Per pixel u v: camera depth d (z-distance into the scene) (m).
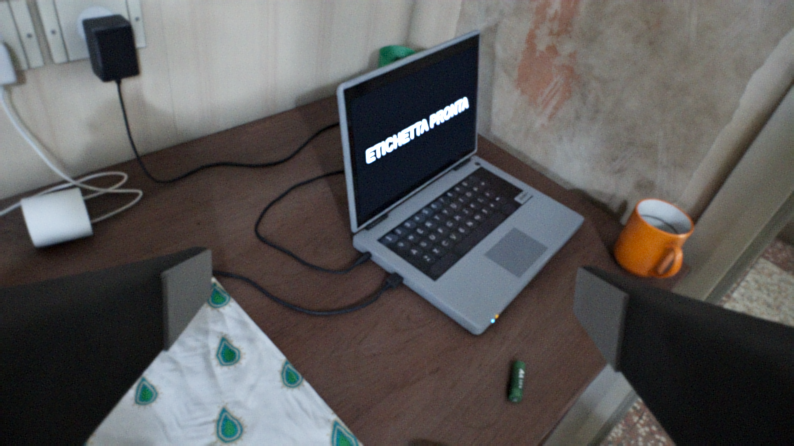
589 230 0.899
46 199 0.677
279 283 0.715
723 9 0.754
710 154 0.835
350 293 0.721
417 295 0.736
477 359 0.674
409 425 0.596
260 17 0.893
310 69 1.034
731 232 0.839
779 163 0.759
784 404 0.071
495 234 0.826
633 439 1.464
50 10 0.672
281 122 0.995
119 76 0.723
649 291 0.115
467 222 0.836
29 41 0.675
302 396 0.600
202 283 0.136
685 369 0.092
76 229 0.688
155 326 0.112
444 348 0.679
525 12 0.962
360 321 0.689
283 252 0.757
